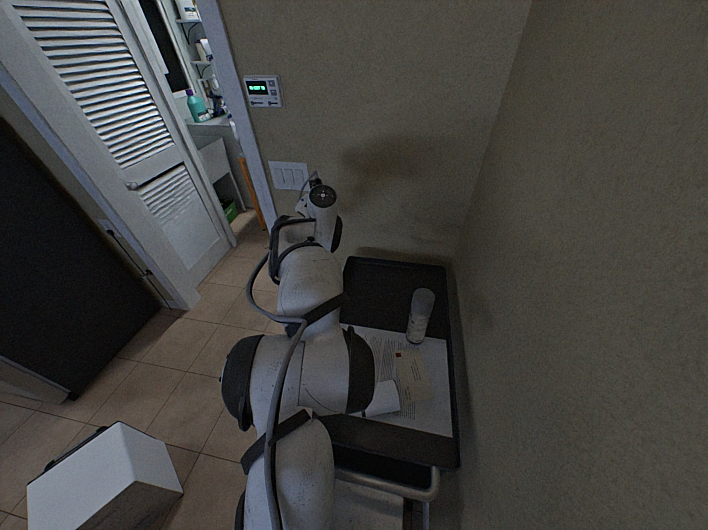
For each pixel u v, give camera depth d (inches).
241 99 36.33
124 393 64.21
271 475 10.44
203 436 56.90
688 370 8.78
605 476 11.46
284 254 18.97
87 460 40.98
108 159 59.24
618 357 11.44
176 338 75.27
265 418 12.47
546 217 18.38
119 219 59.28
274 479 10.42
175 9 103.88
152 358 70.87
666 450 9.18
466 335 34.30
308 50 31.55
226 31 31.80
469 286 35.46
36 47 46.57
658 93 11.01
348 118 35.75
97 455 41.42
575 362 13.98
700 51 9.58
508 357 21.73
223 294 87.34
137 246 64.69
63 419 60.32
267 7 29.66
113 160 60.25
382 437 27.76
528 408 17.95
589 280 13.64
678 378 9.05
